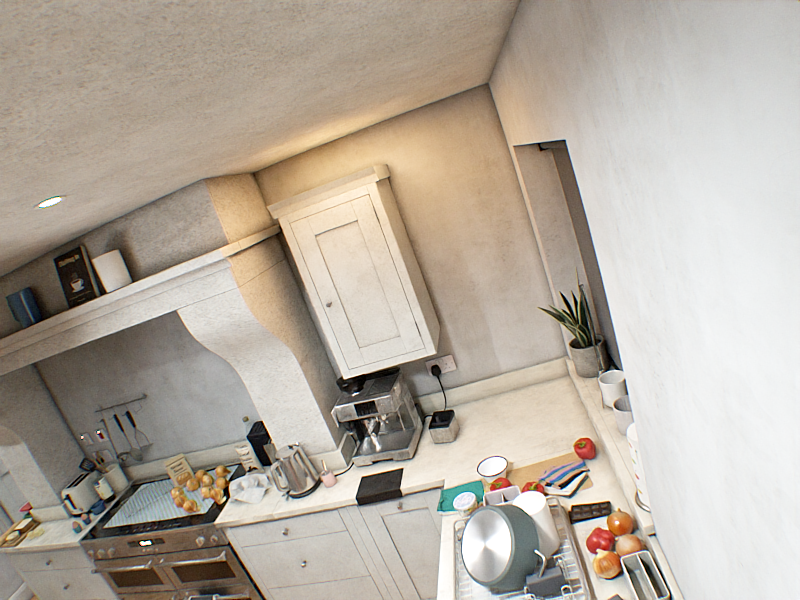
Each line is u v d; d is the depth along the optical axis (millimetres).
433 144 2207
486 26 1053
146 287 1873
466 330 2450
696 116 403
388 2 700
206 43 601
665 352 726
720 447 579
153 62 588
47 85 509
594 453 1759
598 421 1737
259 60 754
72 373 2829
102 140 822
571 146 940
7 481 3605
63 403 2911
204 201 1888
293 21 643
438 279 2390
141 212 1932
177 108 831
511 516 1311
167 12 474
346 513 2133
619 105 592
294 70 887
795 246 313
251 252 2089
